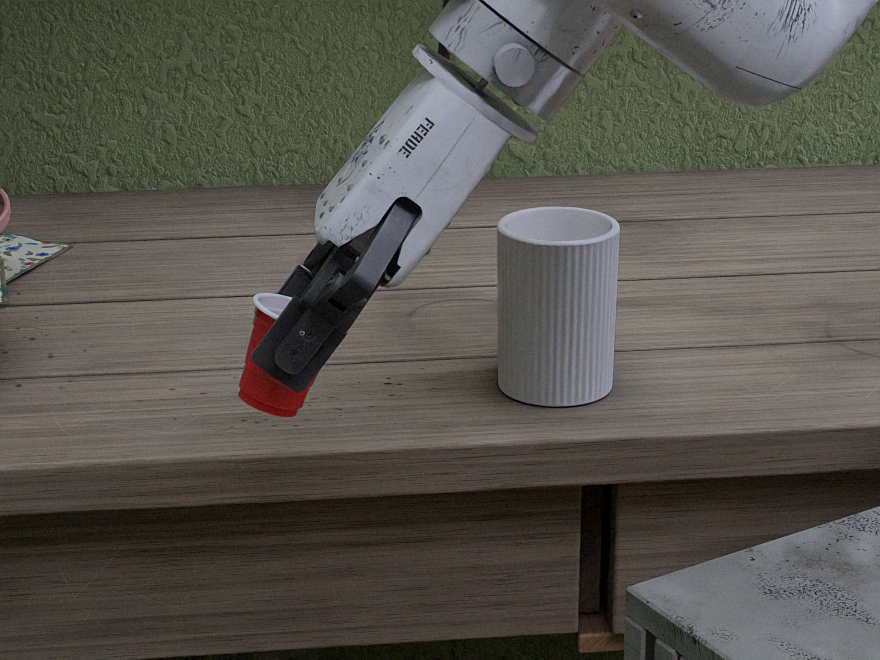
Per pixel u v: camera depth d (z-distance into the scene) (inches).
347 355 46.65
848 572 34.92
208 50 59.50
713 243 54.88
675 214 57.54
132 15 58.83
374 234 34.46
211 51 59.52
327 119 60.75
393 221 34.41
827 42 32.73
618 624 44.91
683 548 44.35
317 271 37.84
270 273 52.54
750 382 44.84
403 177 34.26
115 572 43.22
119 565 43.16
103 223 56.94
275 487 41.43
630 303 50.11
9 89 59.24
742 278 51.97
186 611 43.79
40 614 43.39
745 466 42.55
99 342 47.58
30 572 42.97
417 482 41.77
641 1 31.39
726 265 53.01
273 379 36.52
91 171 60.50
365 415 43.08
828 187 60.20
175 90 59.85
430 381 44.99
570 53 34.49
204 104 60.12
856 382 44.81
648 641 34.36
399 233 34.39
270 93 60.23
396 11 59.72
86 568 43.10
